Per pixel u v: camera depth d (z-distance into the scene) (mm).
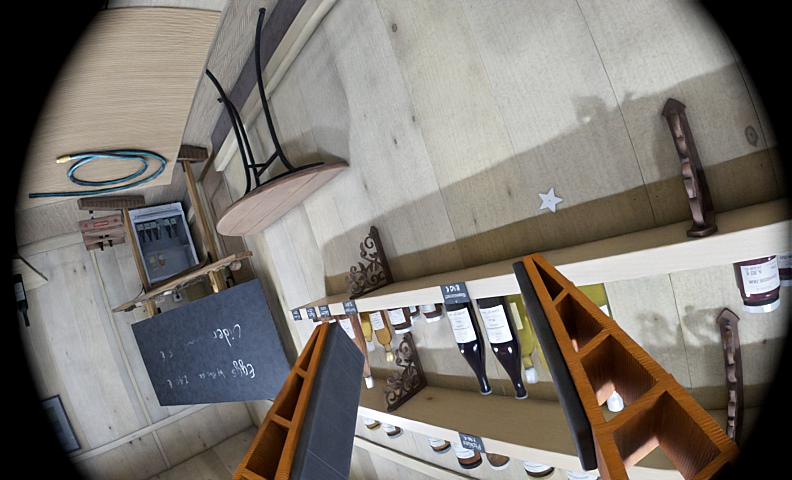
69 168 727
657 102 633
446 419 1082
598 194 766
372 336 1595
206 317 2521
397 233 1291
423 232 1193
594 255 631
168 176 1023
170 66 564
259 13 1460
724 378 648
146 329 2914
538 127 825
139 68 531
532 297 53
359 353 75
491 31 839
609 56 671
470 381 1212
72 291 3095
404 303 1019
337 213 1545
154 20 445
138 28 445
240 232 1998
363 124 1273
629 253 558
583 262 619
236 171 2308
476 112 935
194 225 3597
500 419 982
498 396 1118
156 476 3211
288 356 2468
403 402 1294
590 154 756
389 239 1333
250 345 2372
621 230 749
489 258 1027
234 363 2475
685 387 715
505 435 897
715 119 566
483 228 1015
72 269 3128
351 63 1236
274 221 2016
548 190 849
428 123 1061
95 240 3058
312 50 1382
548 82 778
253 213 1641
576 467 728
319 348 65
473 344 913
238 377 2483
